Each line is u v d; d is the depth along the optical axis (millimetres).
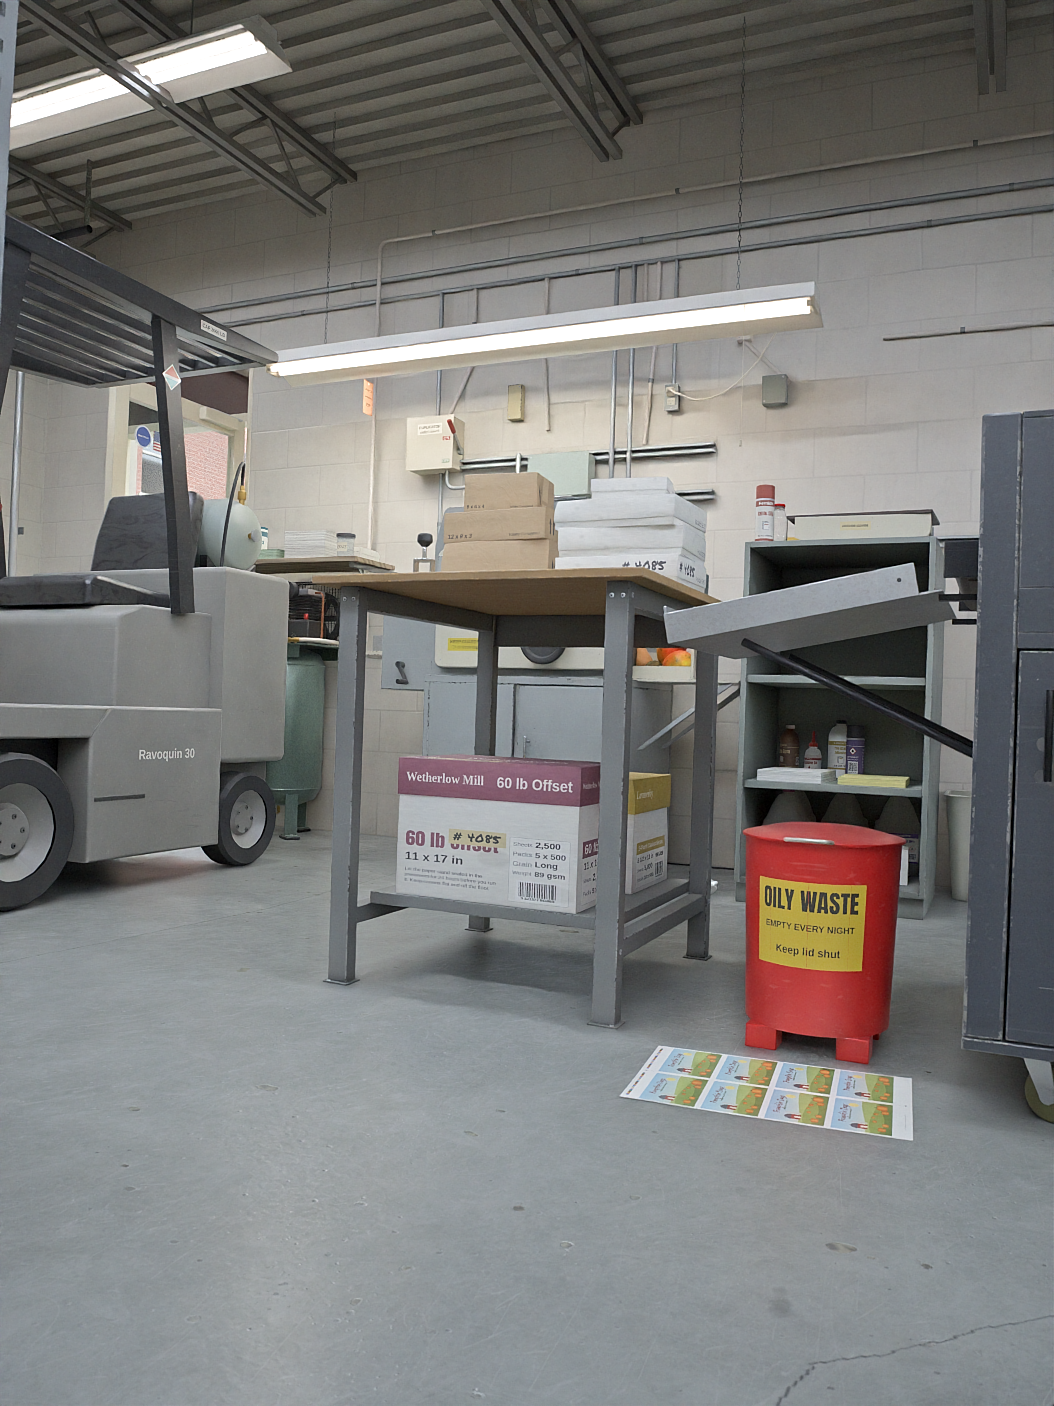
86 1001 2223
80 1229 1263
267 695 4163
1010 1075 1942
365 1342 1060
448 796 2453
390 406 5295
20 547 6138
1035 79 4108
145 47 4433
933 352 4254
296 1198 1370
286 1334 1068
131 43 4341
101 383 4474
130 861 4152
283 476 5555
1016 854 1682
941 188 4249
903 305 4304
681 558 2402
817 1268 1234
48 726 3201
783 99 4517
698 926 2818
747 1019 2265
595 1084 1838
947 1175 1500
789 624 2064
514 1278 1193
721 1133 1636
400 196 5295
